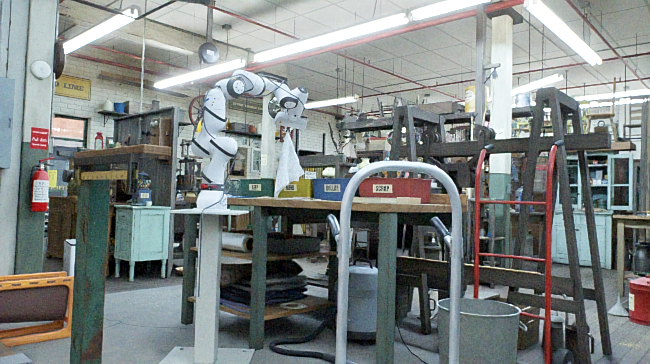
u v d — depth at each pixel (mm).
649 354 2862
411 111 3359
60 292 2850
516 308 1957
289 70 9514
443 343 1921
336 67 9192
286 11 6507
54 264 5647
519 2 5067
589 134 2776
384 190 2710
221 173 2491
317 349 2771
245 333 3049
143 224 4787
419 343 2950
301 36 7494
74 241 3840
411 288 3777
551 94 2685
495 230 5411
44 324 2948
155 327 3120
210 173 2464
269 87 2828
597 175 7221
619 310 3866
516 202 2289
